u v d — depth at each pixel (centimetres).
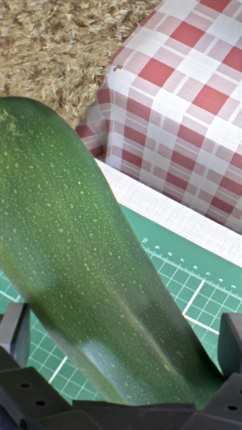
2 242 19.5
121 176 44.5
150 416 13.6
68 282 18.9
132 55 49.9
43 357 37.0
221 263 42.5
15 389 13.0
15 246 19.3
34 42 134.8
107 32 139.3
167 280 41.2
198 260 42.3
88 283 19.0
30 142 20.3
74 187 20.2
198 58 50.8
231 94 49.7
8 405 12.6
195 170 55.3
